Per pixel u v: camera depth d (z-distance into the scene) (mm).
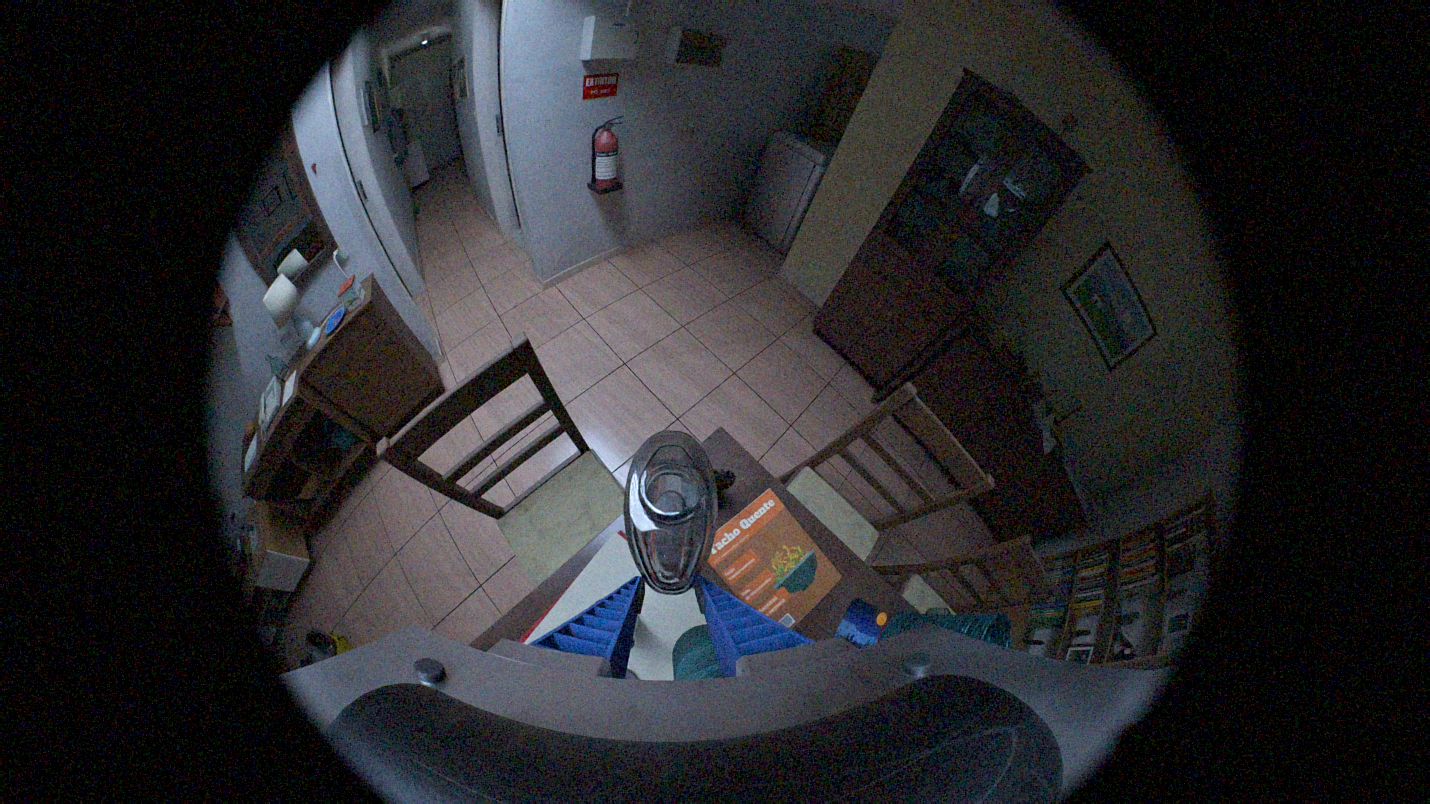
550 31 396
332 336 429
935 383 1373
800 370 1814
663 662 425
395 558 744
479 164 1362
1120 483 763
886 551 1390
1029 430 1030
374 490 832
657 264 1986
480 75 612
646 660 420
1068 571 806
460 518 986
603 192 1298
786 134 1669
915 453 1740
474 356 1357
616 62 742
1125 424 684
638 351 1618
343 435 648
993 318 1250
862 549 908
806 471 1003
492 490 1098
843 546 612
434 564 833
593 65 692
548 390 608
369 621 477
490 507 665
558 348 1512
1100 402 830
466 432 1171
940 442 652
